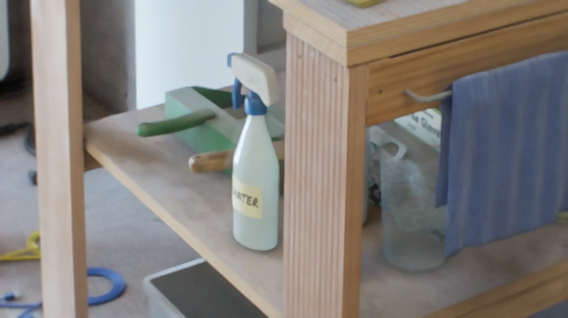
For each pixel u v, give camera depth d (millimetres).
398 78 1894
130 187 2504
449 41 1932
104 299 3266
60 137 2631
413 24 1884
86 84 4225
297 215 2001
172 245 3492
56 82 2607
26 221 3572
